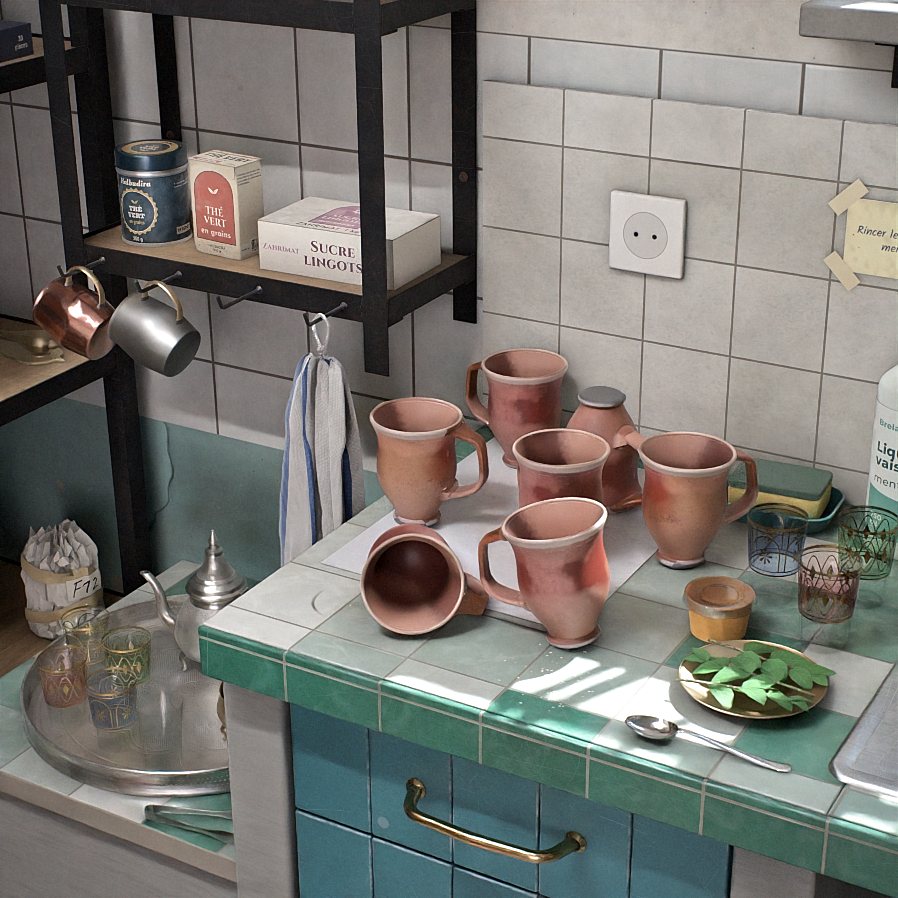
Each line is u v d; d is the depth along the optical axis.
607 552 1.693
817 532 1.722
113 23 2.071
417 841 1.572
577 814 1.462
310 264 1.855
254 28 1.969
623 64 1.754
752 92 1.695
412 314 2.000
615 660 1.507
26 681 2.002
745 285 1.760
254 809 1.659
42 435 2.397
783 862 1.361
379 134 1.703
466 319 1.958
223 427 2.217
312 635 1.551
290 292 1.836
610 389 1.772
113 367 2.170
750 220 1.731
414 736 1.478
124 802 1.826
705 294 1.786
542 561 1.471
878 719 1.412
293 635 1.551
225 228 1.910
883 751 1.370
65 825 1.874
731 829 1.341
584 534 1.459
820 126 1.660
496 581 1.549
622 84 1.762
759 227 1.729
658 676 1.482
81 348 1.921
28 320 2.267
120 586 2.427
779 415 1.793
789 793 1.323
